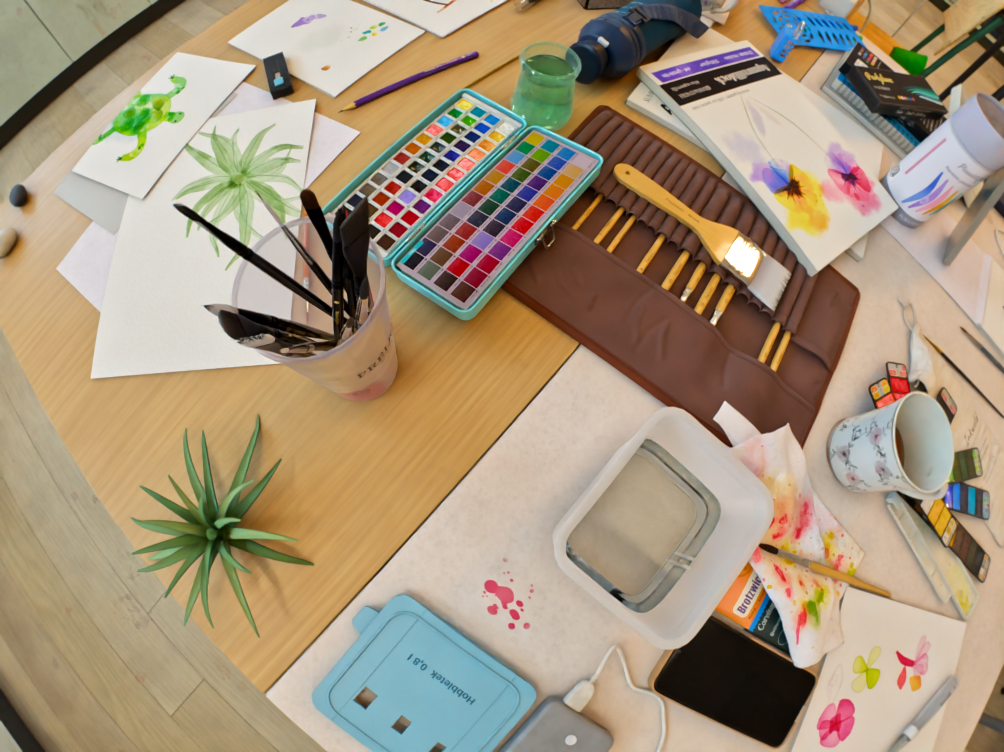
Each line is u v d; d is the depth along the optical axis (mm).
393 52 464
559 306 389
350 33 469
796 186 429
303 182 413
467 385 377
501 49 477
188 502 297
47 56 1148
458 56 470
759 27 541
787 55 502
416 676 311
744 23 539
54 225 391
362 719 300
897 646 335
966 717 320
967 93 1769
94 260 382
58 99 1321
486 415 372
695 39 500
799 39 533
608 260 403
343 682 306
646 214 416
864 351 413
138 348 363
